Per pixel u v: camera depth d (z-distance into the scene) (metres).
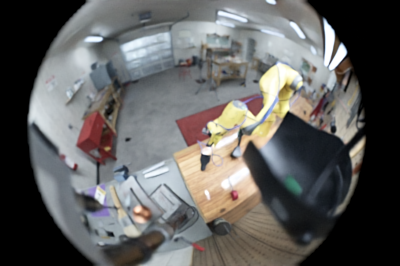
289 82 0.344
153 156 1.751
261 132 0.839
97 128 1.289
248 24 2.443
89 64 1.499
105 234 0.274
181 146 1.878
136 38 2.851
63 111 0.692
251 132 0.441
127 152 1.792
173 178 0.689
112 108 2.484
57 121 0.523
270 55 3.531
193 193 0.603
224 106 2.566
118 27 1.286
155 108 2.627
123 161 1.660
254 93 3.050
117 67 3.385
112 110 2.333
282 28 1.217
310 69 3.043
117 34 1.931
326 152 0.108
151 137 2.023
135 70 4.005
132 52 3.254
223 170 0.698
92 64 1.578
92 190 0.521
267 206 0.121
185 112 2.463
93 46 1.443
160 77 4.091
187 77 3.853
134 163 1.649
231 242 0.246
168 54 4.226
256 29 2.982
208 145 0.649
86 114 1.340
